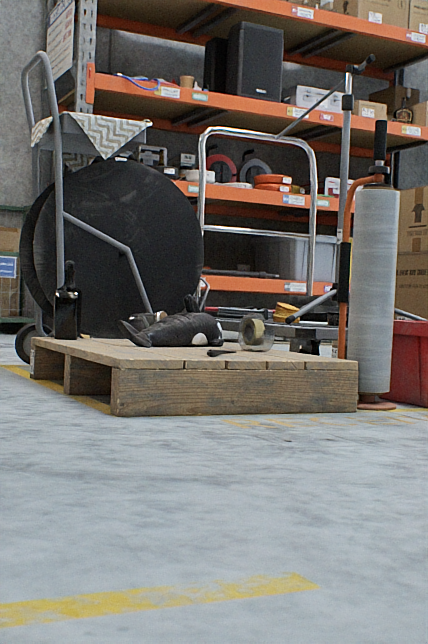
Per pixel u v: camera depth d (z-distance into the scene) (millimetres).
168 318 2283
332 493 1120
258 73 5042
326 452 1433
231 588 729
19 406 1839
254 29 5020
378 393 2090
